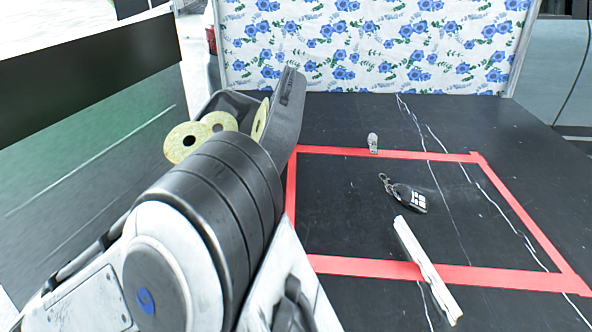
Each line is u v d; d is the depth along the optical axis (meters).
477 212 0.546
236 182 0.108
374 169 0.654
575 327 0.382
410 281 0.438
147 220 0.092
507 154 0.690
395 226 0.518
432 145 0.726
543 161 0.666
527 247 0.482
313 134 0.778
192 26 3.727
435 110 0.875
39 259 0.757
